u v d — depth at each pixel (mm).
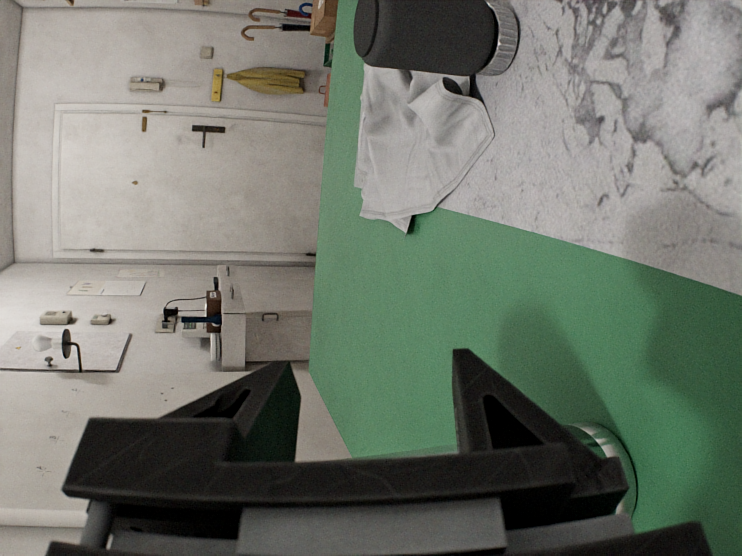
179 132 3019
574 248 271
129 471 75
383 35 283
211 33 2933
